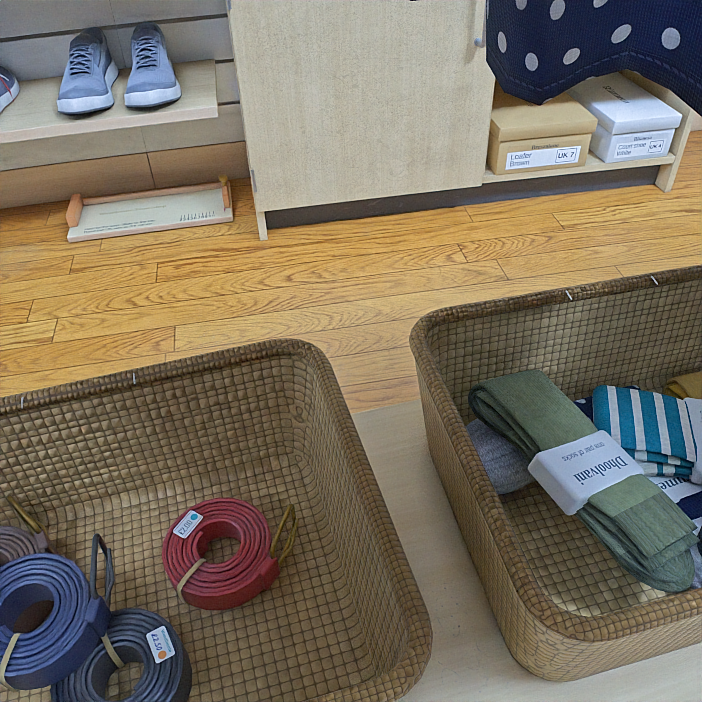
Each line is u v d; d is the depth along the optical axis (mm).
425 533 504
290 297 1283
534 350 547
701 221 1451
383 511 373
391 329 1202
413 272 1333
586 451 460
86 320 1250
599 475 444
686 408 528
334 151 1307
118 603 459
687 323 570
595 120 1376
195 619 449
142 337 1207
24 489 492
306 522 506
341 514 450
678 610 322
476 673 423
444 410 430
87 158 1556
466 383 551
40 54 1377
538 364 557
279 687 413
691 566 421
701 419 518
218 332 1211
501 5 237
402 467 552
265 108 1221
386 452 565
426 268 1342
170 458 515
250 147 1268
